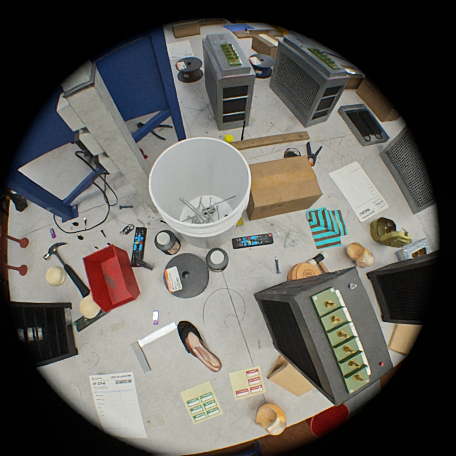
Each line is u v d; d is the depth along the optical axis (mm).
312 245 864
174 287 747
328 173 964
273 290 625
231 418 683
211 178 799
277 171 798
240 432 666
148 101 573
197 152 657
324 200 923
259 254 858
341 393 310
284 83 1041
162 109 618
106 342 767
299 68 855
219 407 695
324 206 914
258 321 783
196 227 545
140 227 880
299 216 902
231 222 575
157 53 433
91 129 418
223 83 777
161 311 800
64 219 895
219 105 883
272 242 850
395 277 673
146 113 611
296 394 679
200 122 1066
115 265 851
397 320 674
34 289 828
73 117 379
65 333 726
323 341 337
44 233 905
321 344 336
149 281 834
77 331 778
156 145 1028
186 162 688
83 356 750
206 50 825
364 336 336
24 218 932
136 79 494
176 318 792
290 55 852
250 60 1115
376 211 902
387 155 960
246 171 579
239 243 852
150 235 890
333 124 1057
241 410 691
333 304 327
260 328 776
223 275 836
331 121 1063
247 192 545
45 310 662
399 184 931
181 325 761
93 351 756
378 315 773
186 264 771
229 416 685
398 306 673
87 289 805
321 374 343
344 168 969
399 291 669
